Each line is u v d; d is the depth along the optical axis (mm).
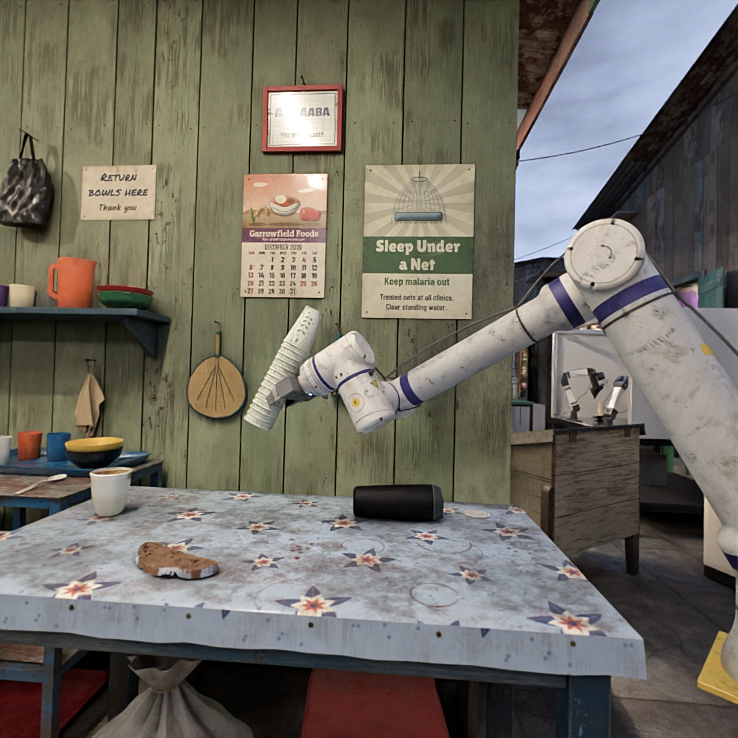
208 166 1700
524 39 1986
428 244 1622
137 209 1716
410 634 605
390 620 610
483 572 763
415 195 1629
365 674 951
